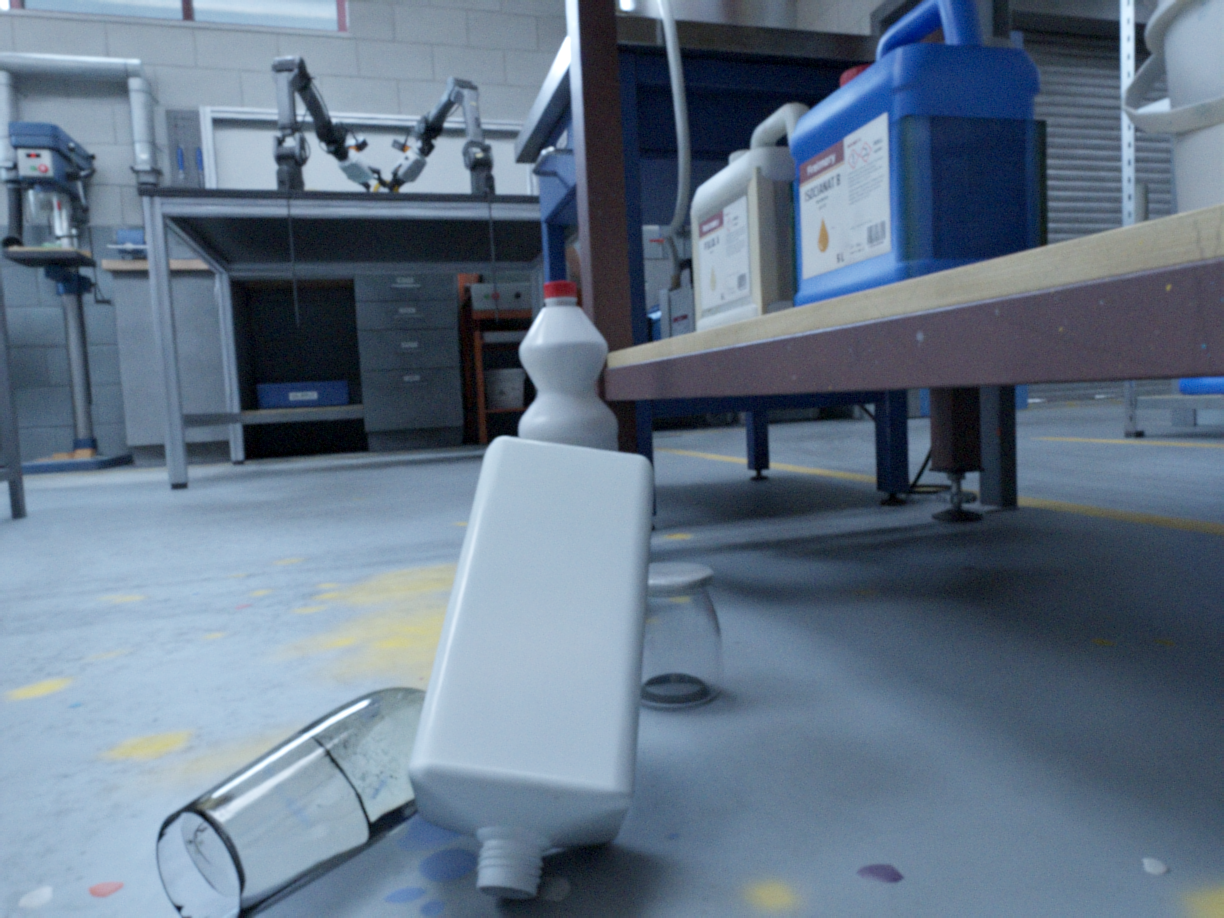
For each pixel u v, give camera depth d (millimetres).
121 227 3966
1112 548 914
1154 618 650
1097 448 2112
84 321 3785
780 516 1266
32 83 3877
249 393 3909
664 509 1411
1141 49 5692
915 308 417
